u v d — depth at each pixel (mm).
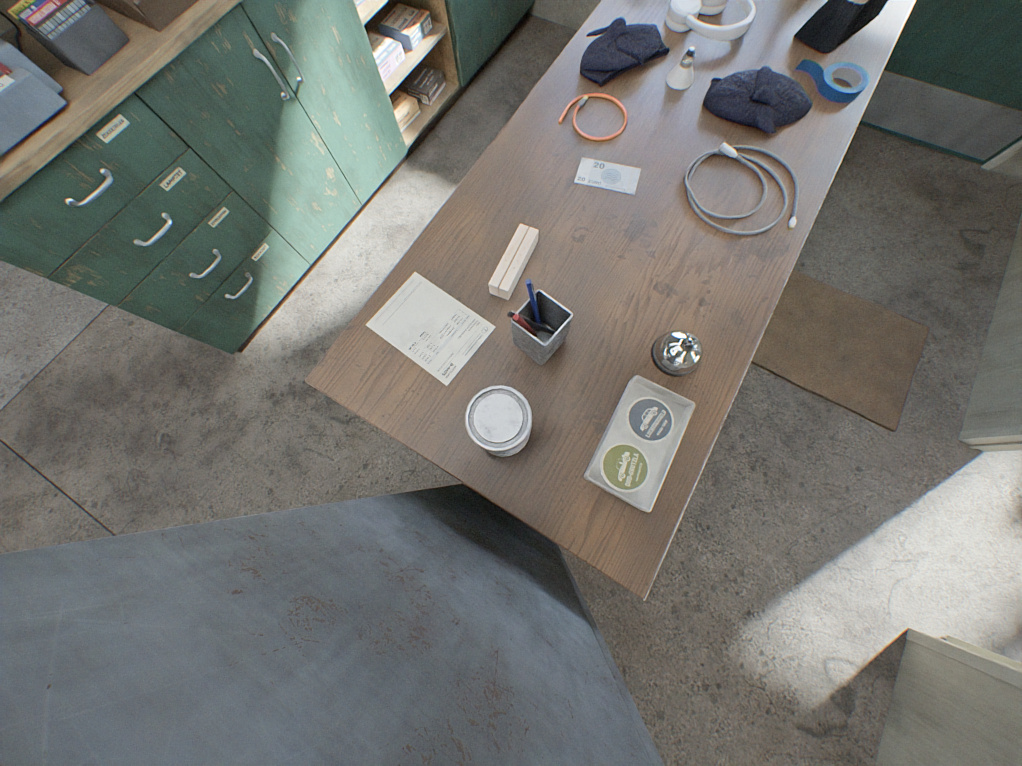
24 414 1611
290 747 130
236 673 143
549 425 557
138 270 1126
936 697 1107
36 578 134
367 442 1517
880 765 1143
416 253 659
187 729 117
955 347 1543
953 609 1269
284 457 1512
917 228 1719
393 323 618
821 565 1322
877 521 1358
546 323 602
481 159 719
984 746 975
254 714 133
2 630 114
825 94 726
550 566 706
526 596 444
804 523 1365
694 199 659
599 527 512
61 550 150
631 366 580
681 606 1300
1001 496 1368
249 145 1220
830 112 719
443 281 640
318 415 1560
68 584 139
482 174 707
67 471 1529
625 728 282
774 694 1216
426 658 220
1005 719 967
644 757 259
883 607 1278
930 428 1449
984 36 1478
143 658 129
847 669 1229
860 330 1567
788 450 1444
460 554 448
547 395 571
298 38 1191
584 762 215
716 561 1338
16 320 1755
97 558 156
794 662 1240
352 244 1815
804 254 1702
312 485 1474
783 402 1501
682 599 1306
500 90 2091
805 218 650
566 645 370
